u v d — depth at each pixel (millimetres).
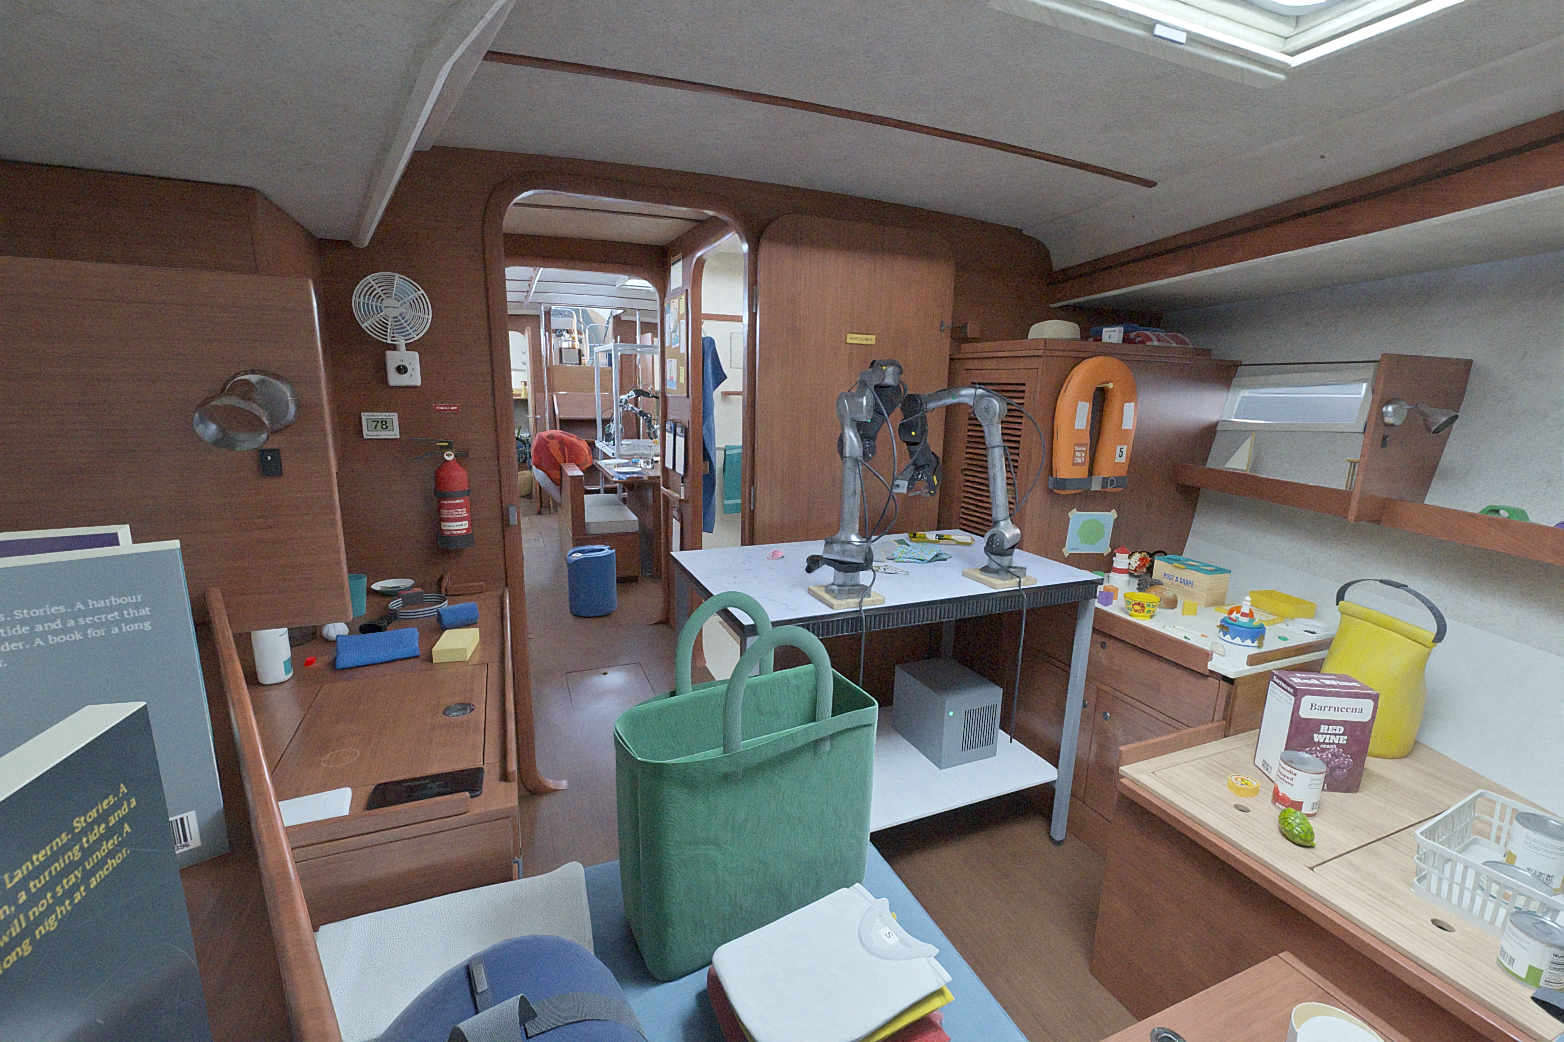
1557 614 1473
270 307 747
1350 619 1670
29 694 345
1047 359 2132
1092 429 2240
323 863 889
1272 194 1698
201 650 711
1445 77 1179
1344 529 1989
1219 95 1322
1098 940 1595
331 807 933
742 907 851
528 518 6707
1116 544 2430
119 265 693
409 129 948
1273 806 1378
